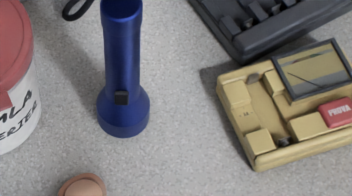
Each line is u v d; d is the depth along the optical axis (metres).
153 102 0.663
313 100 0.632
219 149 0.639
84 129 0.658
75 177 0.628
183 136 0.647
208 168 0.633
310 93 0.623
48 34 0.701
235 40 0.651
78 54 0.689
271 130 0.628
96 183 0.623
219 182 0.628
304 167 0.626
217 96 0.660
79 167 0.644
